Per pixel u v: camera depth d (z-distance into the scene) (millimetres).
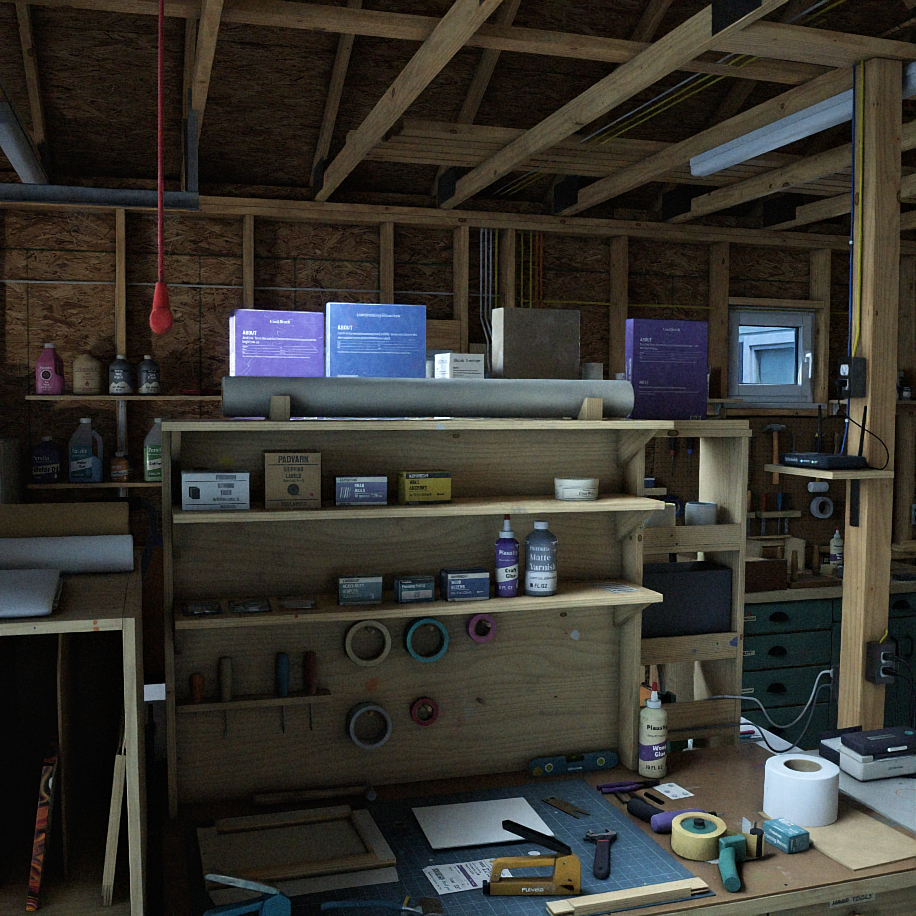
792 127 3159
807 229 5589
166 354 4659
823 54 2595
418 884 1854
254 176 4804
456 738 2390
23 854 1887
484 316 5085
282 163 4743
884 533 2691
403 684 2344
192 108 3148
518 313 2496
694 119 4807
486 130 3825
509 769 2434
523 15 4079
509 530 2243
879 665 2657
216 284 4703
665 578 2649
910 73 2644
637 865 1932
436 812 2156
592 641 2475
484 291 5077
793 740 4827
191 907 1761
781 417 5614
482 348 4926
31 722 2120
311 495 2082
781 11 4216
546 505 2185
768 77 3074
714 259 5372
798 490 5484
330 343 2380
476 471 2363
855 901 1915
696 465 5294
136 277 4600
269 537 2235
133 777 1516
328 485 2265
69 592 1687
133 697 1509
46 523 1921
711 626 2698
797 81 3107
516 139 3861
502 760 2427
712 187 5336
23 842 1939
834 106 2957
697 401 2666
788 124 3175
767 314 5449
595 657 2480
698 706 2668
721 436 2637
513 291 4973
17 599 1504
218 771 2234
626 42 2873
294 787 2286
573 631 2459
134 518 4591
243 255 4692
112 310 4579
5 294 4444
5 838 1890
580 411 2276
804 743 4847
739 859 1937
